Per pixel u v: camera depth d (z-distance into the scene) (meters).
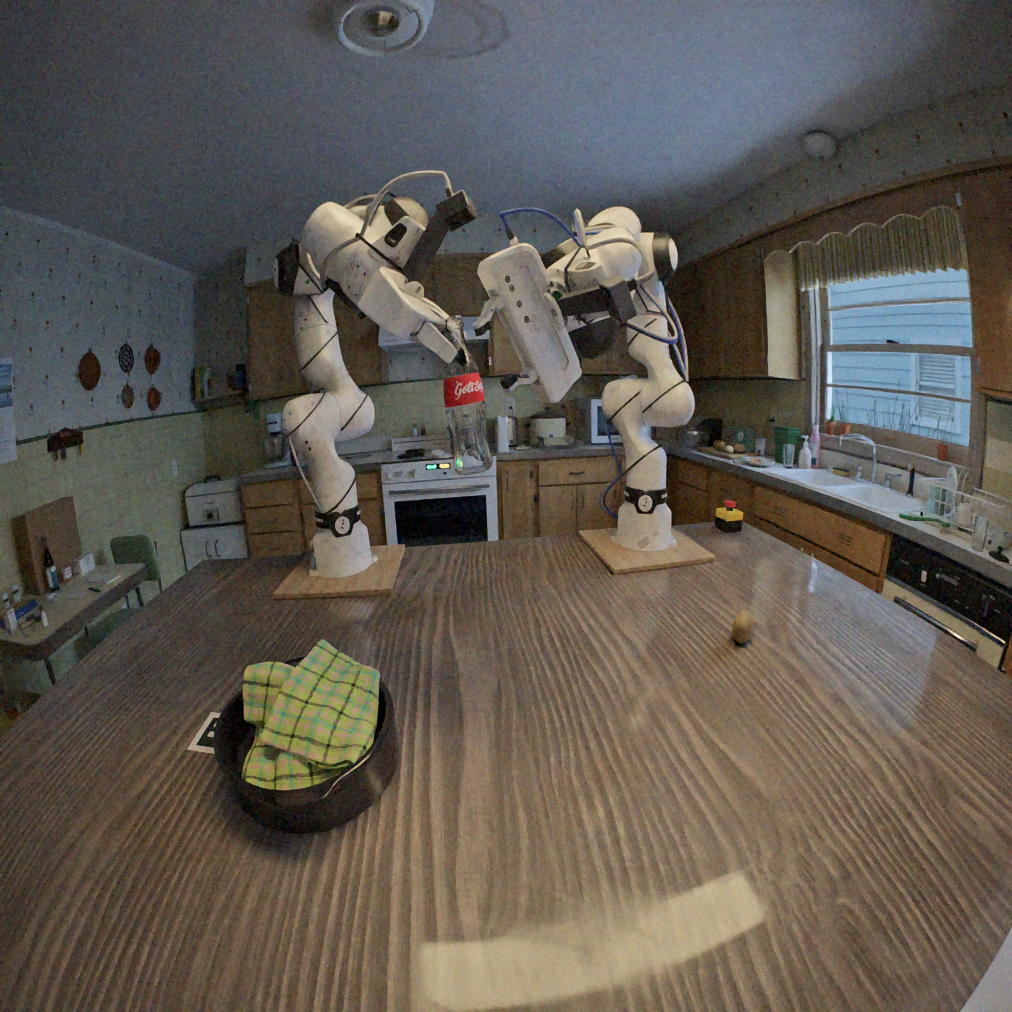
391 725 0.449
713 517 2.386
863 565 1.240
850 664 0.531
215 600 0.887
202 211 1.746
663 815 0.373
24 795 0.237
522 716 0.549
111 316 1.698
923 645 0.509
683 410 0.957
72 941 0.129
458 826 0.385
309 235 0.493
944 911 0.129
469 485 2.678
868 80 0.645
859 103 0.795
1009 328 0.545
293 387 2.733
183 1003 0.148
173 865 0.274
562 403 3.326
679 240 2.800
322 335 0.909
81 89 0.452
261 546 2.670
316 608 0.863
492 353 2.879
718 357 2.561
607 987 0.218
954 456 1.118
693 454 2.550
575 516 2.892
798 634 0.648
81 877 0.200
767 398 2.500
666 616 0.774
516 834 0.374
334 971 0.226
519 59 1.114
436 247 0.500
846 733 0.404
